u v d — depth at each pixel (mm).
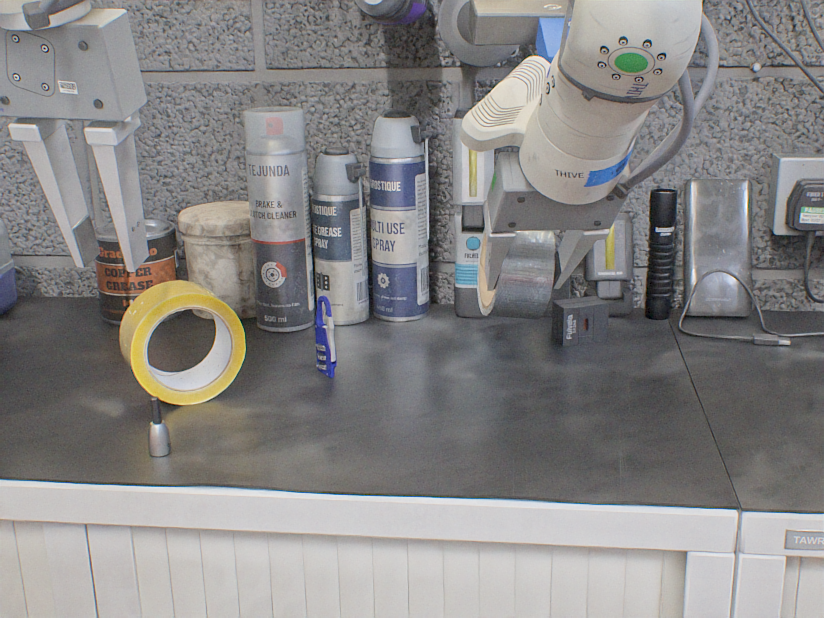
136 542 780
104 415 870
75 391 925
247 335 1071
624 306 1109
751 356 986
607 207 737
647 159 694
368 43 1117
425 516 726
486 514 720
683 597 755
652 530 708
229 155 1172
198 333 1080
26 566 798
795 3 1053
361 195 1057
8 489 759
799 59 1069
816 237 1123
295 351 1020
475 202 1076
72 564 788
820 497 710
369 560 761
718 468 756
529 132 669
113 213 665
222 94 1152
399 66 1121
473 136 684
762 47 1070
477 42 732
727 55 1076
